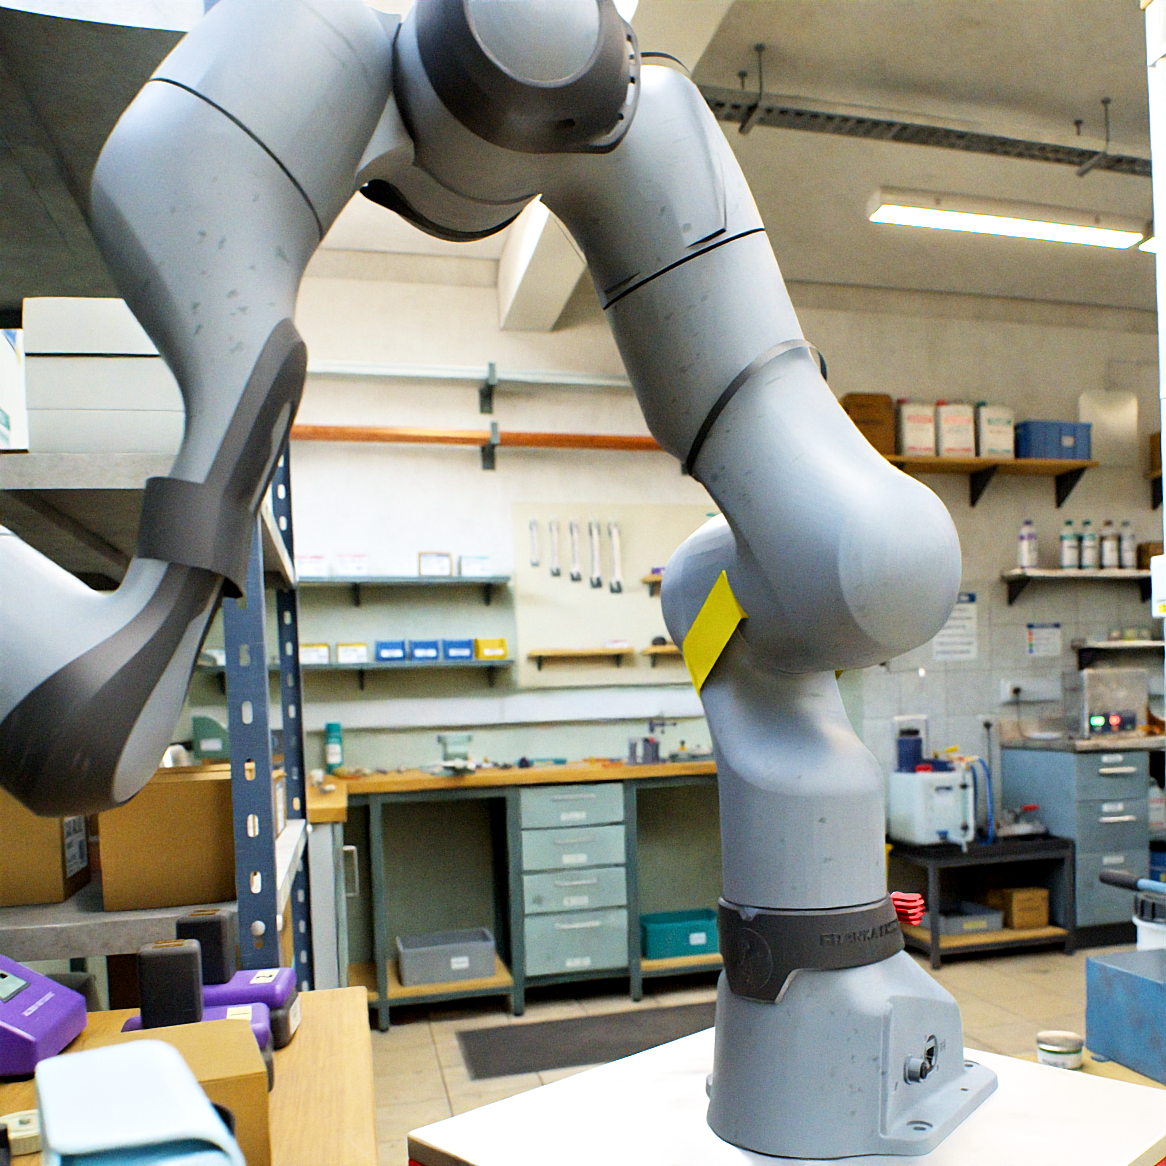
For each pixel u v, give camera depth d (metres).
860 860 0.718
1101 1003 2.167
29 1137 0.685
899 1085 0.729
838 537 0.639
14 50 1.116
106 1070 0.388
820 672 0.779
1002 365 5.561
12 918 1.085
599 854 4.474
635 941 4.531
